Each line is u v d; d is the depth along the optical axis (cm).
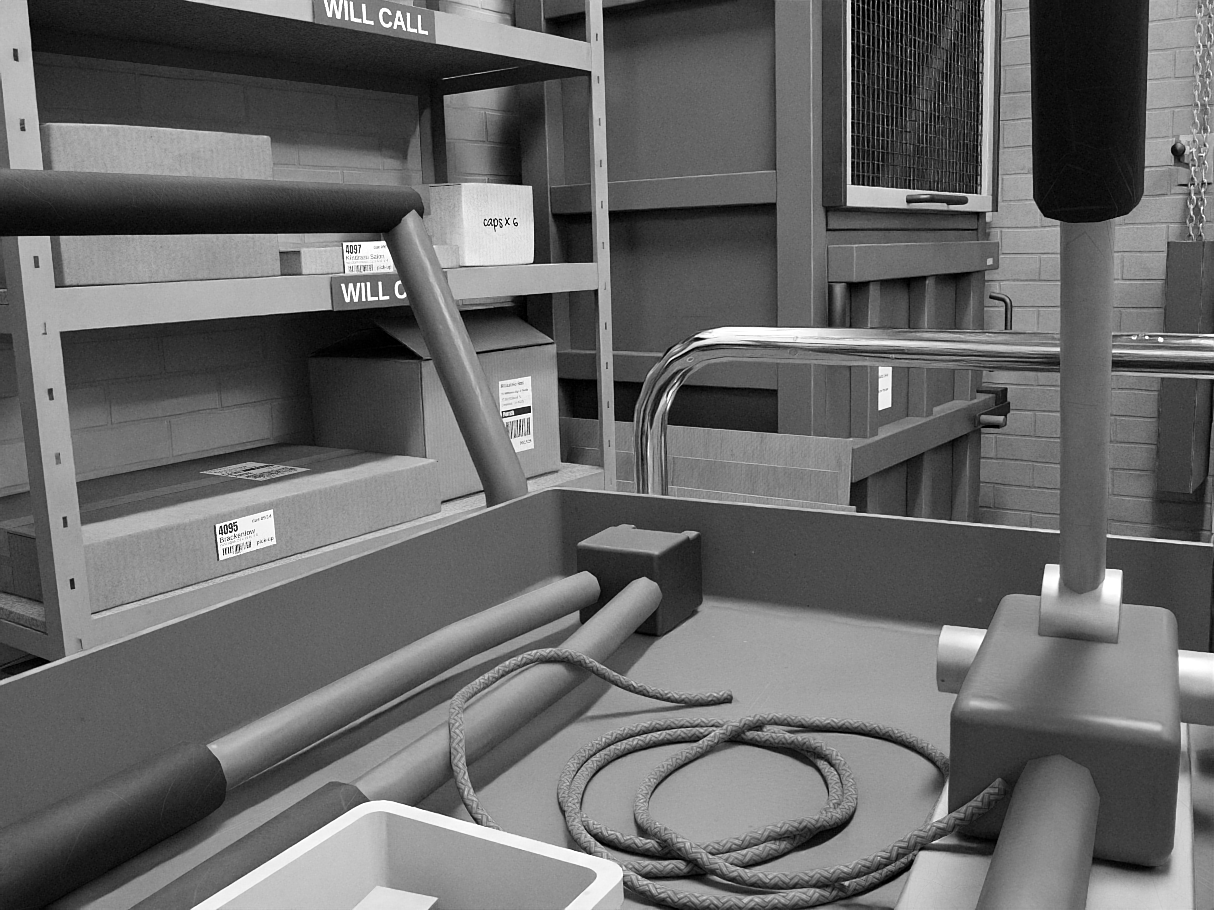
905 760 42.1
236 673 45.8
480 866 30.5
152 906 28.9
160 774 36.6
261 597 46.8
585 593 56.2
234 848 31.6
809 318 211.5
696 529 61.5
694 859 34.3
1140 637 36.3
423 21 174.5
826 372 218.4
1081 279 31.1
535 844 30.1
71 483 134.7
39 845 32.7
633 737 43.8
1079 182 29.1
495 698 42.3
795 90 206.0
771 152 217.0
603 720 46.6
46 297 130.5
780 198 211.1
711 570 61.4
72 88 176.4
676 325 235.5
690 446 229.9
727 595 61.2
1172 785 29.8
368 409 198.5
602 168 215.0
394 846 32.0
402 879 31.9
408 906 30.0
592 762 41.7
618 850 36.4
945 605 55.4
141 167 146.2
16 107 125.8
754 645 54.8
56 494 133.3
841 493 211.5
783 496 217.7
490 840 30.3
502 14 255.1
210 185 53.5
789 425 217.4
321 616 49.9
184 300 145.5
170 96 190.3
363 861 31.8
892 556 56.3
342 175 221.7
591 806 39.4
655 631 56.3
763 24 213.8
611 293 243.7
